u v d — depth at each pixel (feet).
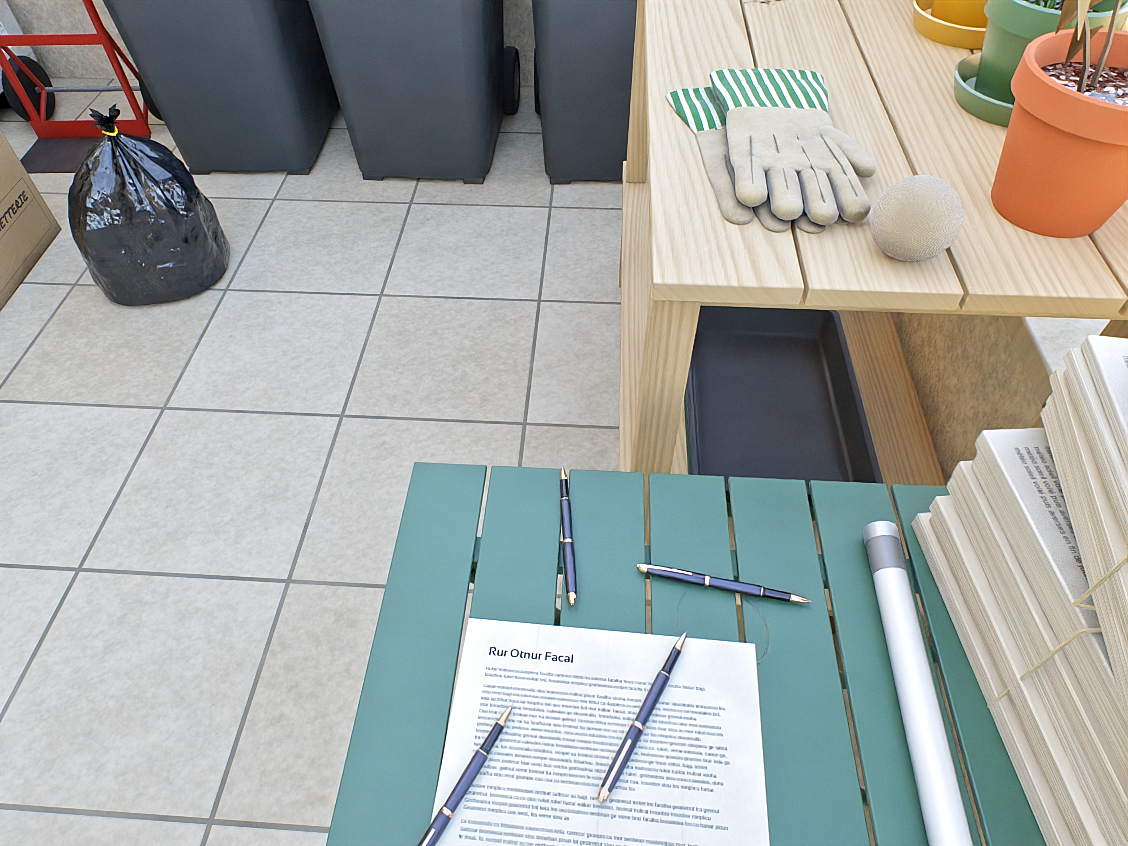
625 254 4.967
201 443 5.249
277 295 6.253
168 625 4.379
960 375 3.758
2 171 6.160
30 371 5.723
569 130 6.755
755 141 2.305
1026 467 1.635
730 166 2.321
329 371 5.682
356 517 4.840
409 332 5.945
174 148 7.764
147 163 5.637
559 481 2.107
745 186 2.138
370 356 5.779
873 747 1.641
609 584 1.901
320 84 7.485
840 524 2.005
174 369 5.717
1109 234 2.111
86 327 6.032
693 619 1.837
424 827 1.551
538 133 7.861
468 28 6.072
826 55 2.837
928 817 1.504
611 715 1.690
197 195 6.038
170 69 6.555
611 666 1.763
